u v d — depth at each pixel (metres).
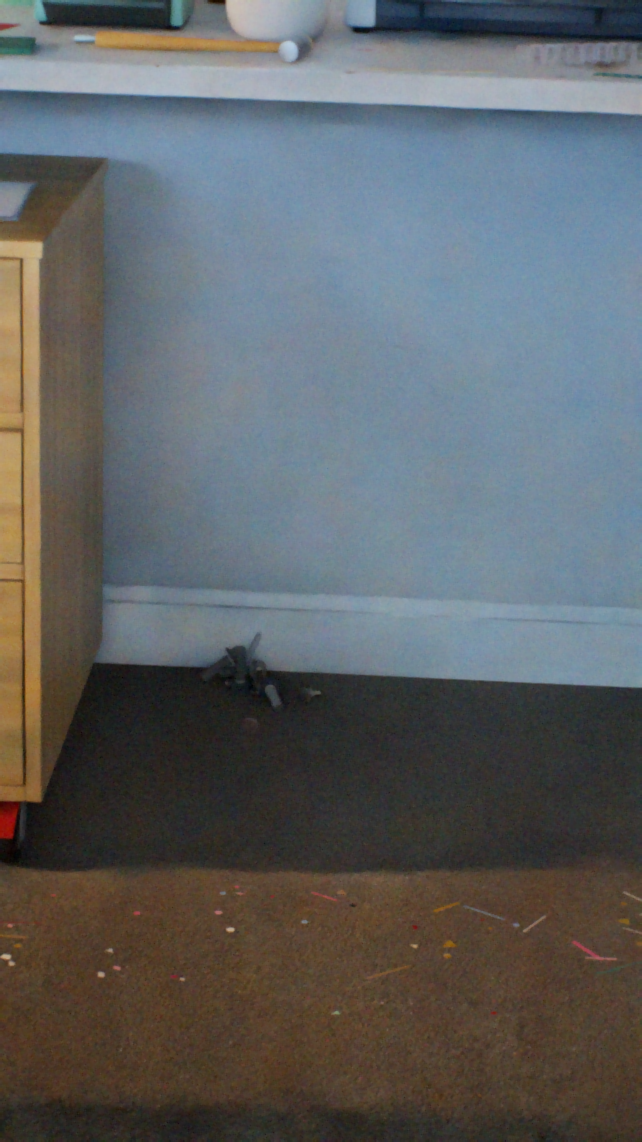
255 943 2.267
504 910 2.345
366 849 2.462
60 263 2.332
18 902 2.330
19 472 2.267
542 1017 2.154
